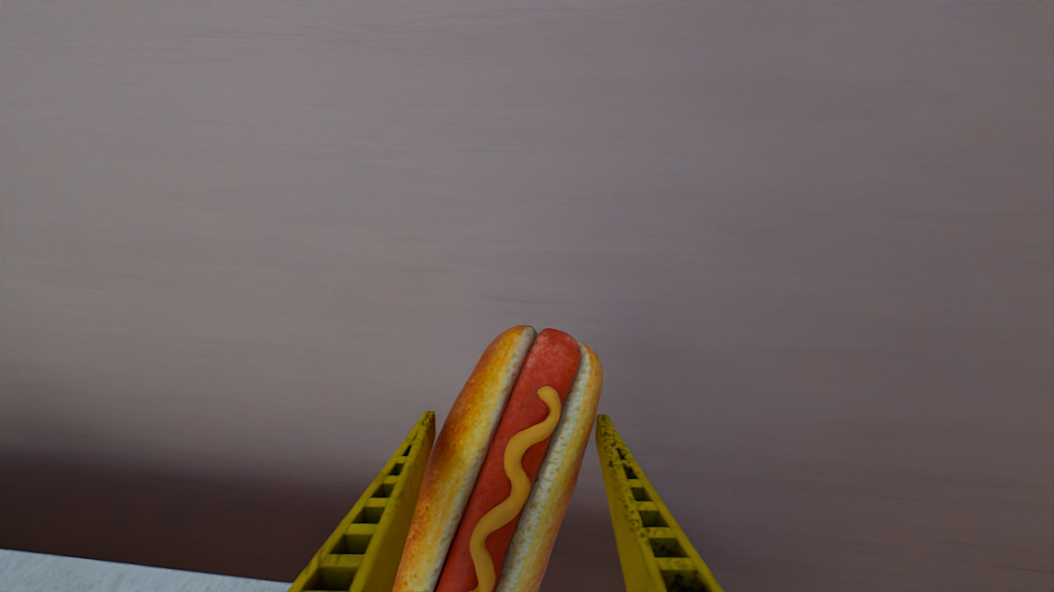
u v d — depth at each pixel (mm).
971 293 304
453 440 158
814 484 460
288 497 604
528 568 152
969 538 492
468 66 249
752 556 570
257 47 254
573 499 529
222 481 595
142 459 579
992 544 495
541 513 152
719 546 563
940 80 230
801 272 307
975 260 289
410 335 386
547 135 268
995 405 365
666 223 295
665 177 276
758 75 237
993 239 279
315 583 99
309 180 303
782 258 302
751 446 432
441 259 332
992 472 418
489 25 235
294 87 266
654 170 274
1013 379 347
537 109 259
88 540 791
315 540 685
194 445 543
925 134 246
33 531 792
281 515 642
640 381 391
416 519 157
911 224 278
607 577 658
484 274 337
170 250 354
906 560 536
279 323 394
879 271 301
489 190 294
